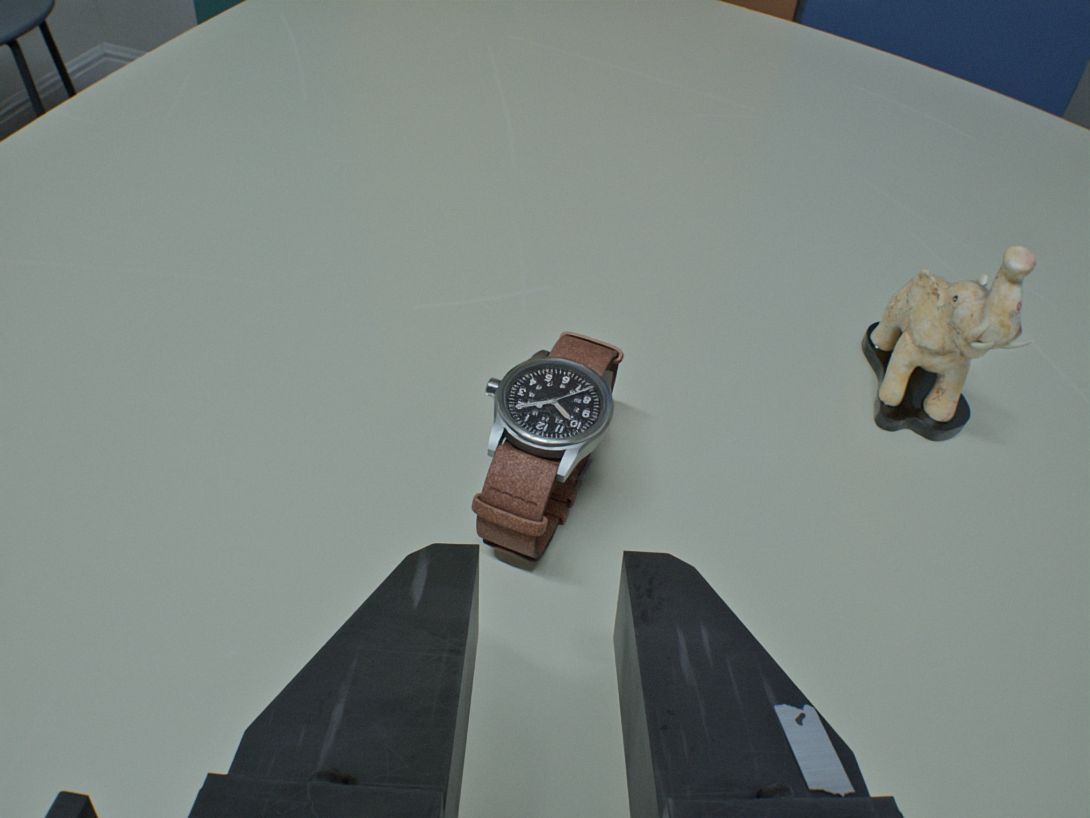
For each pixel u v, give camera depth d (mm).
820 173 450
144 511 277
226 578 262
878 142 482
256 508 281
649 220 407
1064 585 277
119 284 354
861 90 530
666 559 171
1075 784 226
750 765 119
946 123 511
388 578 161
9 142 435
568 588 269
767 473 305
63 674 234
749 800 106
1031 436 326
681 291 372
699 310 364
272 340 336
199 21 1174
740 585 273
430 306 355
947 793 226
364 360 331
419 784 114
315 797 103
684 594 160
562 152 444
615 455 307
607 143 453
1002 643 261
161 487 284
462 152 438
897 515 295
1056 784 227
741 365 342
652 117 477
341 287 360
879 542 287
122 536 269
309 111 461
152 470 288
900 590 274
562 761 230
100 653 240
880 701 246
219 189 406
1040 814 220
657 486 298
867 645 259
